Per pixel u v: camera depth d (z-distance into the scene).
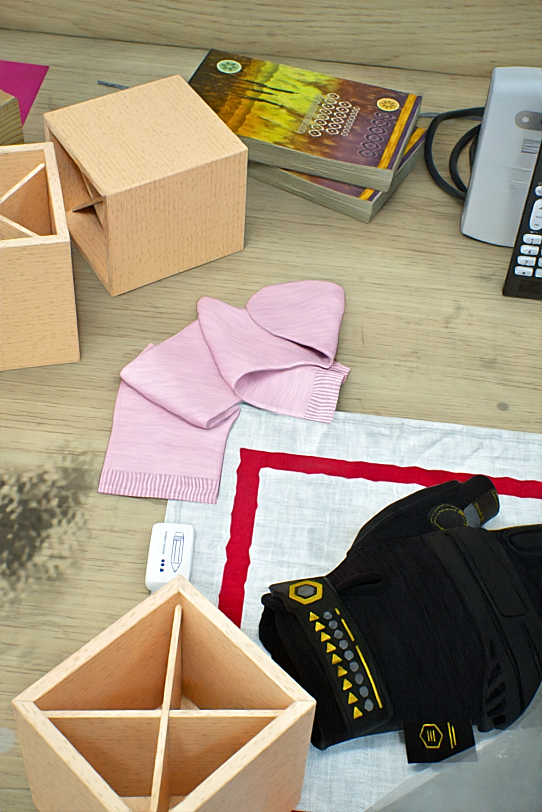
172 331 0.826
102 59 1.034
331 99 0.949
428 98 1.021
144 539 0.713
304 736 0.550
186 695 0.635
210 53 0.983
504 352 0.829
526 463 0.765
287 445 0.764
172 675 0.551
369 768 0.625
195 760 0.571
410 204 0.928
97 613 0.679
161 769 0.522
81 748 0.558
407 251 0.892
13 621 0.673
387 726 0.619
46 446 0.755
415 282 0.871
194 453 0.751
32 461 0.747
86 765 0.509
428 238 0.903
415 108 0.948
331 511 0.732
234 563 0.704
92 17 1.039
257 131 0.912
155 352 0.794
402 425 0.780
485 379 0.812
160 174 0.793
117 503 0.729
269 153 0.911
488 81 1.042
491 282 0.875
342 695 0.603
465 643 0.632
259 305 0.840
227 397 0.777
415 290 0.865
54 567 0.697
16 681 0.649
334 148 0.907
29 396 0.781
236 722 0.544
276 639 0.667
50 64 1.026
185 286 0.856
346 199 0.905
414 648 0.625
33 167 0.791
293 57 1.049
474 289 0.869
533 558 0.678
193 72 1.028
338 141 0.913
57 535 0.712
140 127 0.826
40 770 0.553
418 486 0.748
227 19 1.028
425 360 0.820
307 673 0.609
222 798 0.516
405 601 0.641
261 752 0.518
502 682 0.627
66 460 0.749
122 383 0.790
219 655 0.572
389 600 0.640
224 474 0.746
